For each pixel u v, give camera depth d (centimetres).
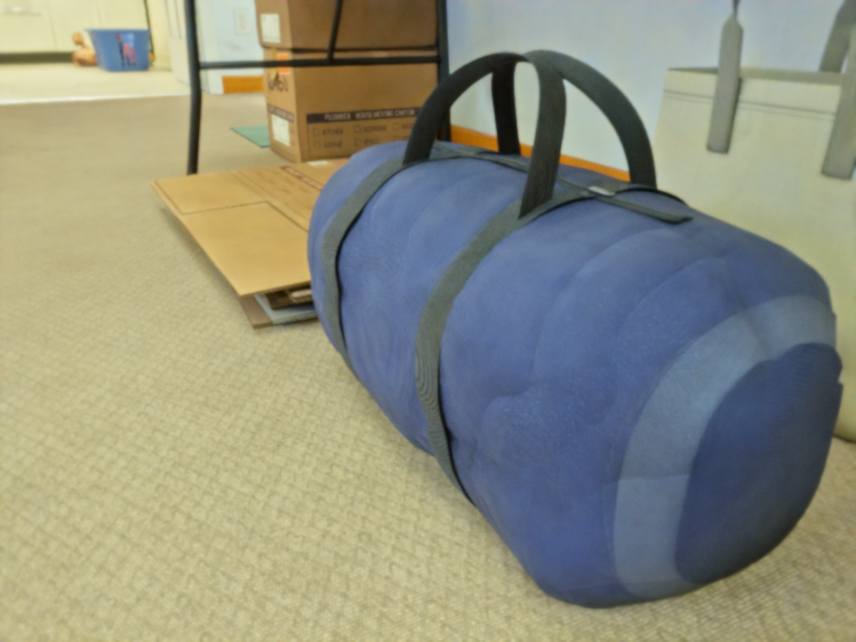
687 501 35.9
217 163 177.8
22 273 101.7
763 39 99.1
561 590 41.4
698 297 34.9
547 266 38.3
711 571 40.2
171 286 96.9
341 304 58.8
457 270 44.9
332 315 60.6
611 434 35.5
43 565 47.7
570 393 35.7
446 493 54.9
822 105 57.5
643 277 35.2
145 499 54.2
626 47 123.2
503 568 47.5
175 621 43.3
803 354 36.2
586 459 36.5
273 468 57.9
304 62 145.4
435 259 48.3
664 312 34.5
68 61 546.5
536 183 44.1
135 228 123.3
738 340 34.6
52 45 532.0
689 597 45.1
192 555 48.6
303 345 79.6
